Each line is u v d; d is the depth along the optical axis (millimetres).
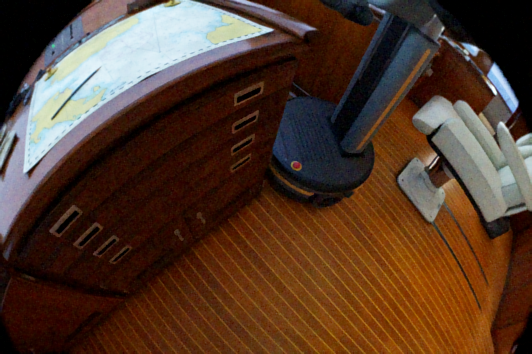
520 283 1066
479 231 1483
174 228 797
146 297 1033
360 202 1349
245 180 933
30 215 247
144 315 1003
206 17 433
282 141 1086
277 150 1066
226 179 821
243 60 389
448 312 1209
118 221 520
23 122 275
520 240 1411
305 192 1113
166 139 428
